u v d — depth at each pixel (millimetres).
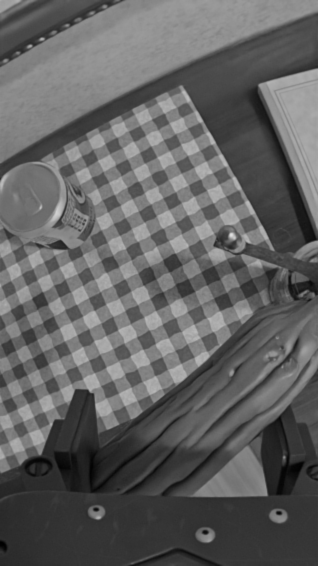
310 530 101
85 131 539
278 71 514
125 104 535
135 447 166
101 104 537
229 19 465
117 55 451
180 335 509
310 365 159
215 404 157
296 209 508
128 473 164
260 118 515
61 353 524
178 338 509
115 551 96
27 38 306
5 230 537
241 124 518
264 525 104
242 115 518
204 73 525
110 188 523
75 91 482
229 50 522
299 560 93
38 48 380
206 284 508
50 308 527
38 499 111
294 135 484
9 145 523
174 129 517
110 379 517
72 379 522
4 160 550
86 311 522
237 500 112
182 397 164
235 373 158
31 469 142
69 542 99
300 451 147
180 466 160
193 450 158
